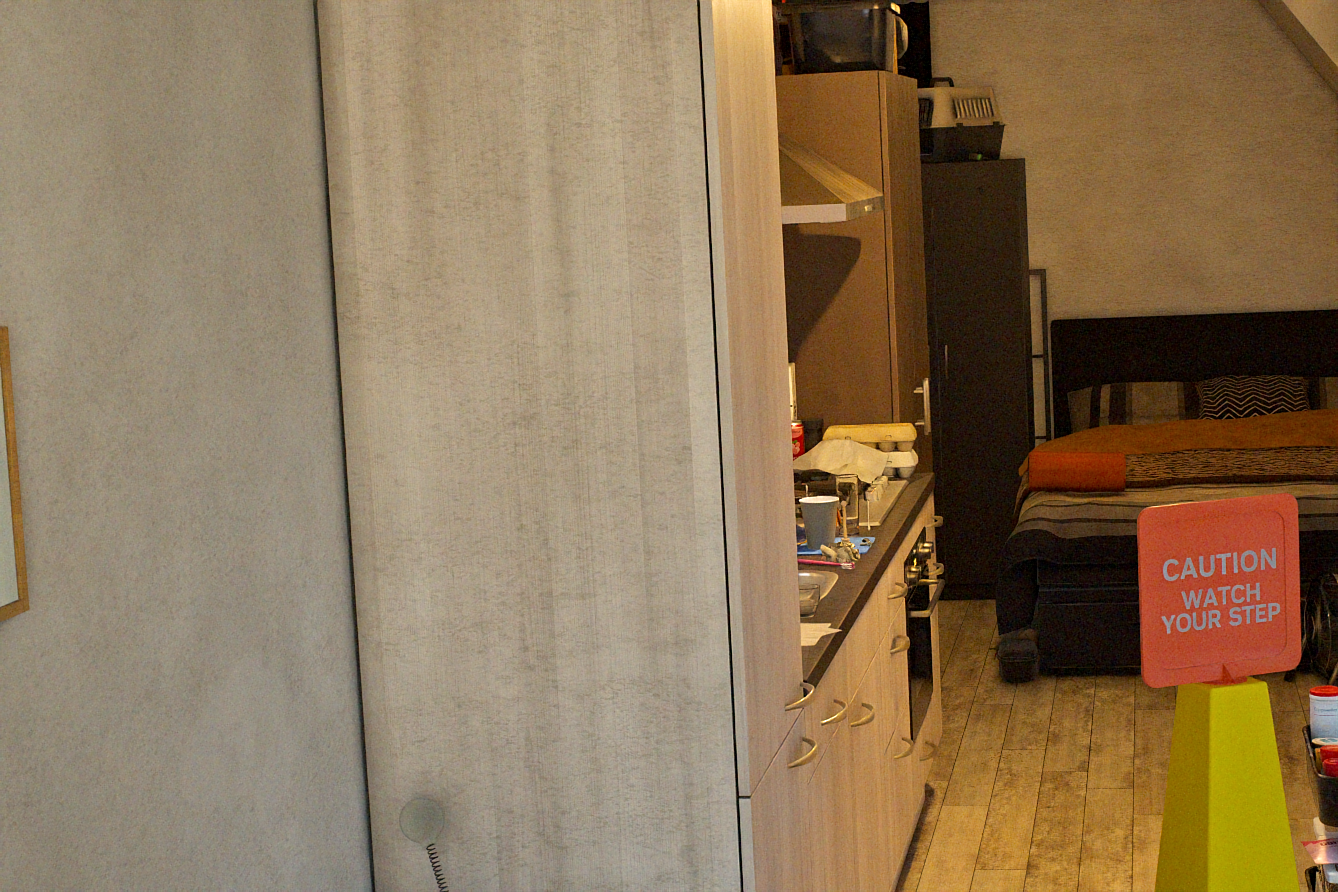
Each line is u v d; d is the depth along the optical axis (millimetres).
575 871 3752
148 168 3045
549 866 3759
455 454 3710
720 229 3600
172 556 3084
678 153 3596
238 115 3355
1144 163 10315
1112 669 8611
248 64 3398
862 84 6866
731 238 3667
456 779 3770
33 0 2736
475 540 3720
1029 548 8355
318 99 3685
